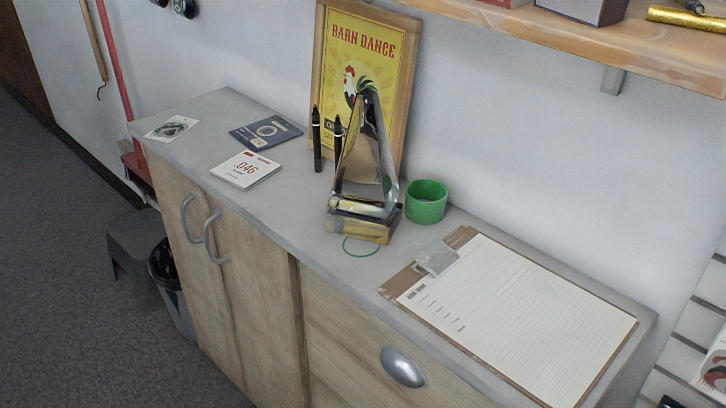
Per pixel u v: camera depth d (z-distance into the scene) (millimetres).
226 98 1345
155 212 2081
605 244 815
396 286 833
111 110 2143
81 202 2492
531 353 733
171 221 1383
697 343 754
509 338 754
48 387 1709
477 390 781
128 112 1880
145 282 1910
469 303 805
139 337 1876
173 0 1317
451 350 741
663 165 701
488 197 941
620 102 705
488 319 781
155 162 1278
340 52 1011
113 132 2246
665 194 715
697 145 659
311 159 1124
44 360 1791
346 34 986
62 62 2335
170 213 1362
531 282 841
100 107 2226
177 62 1552
